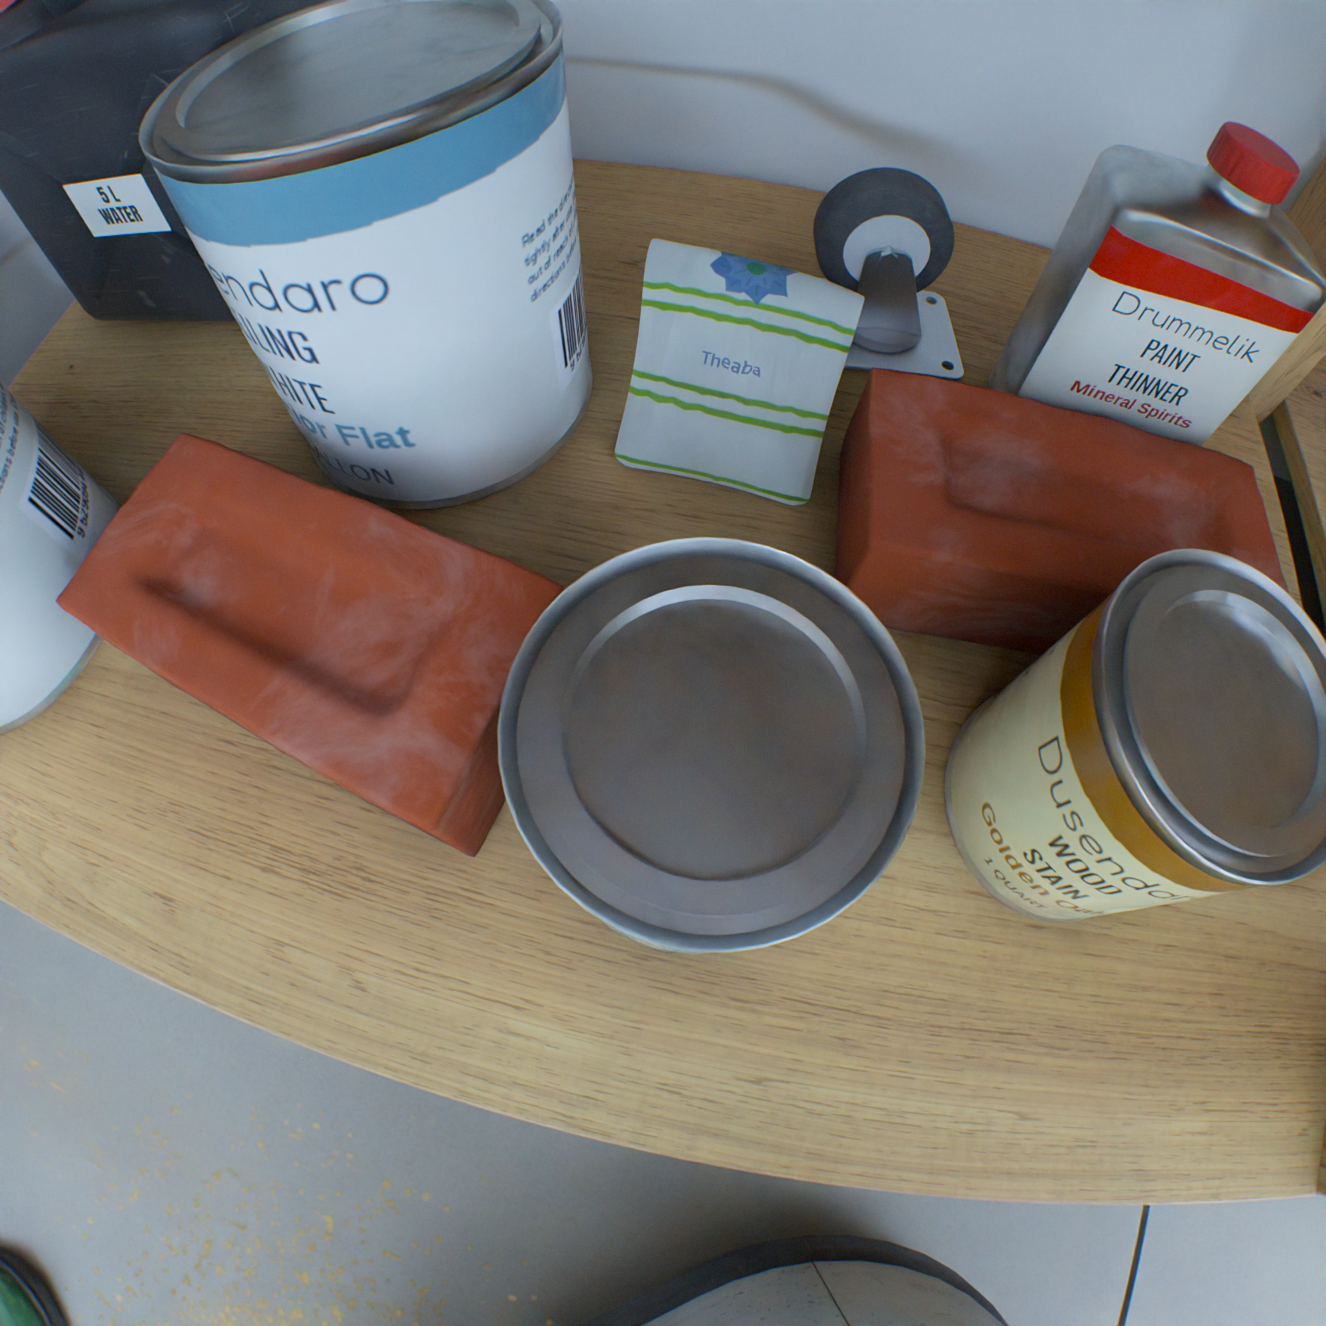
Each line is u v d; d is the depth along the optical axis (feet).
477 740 0.778
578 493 1.150
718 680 0.606
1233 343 0.821
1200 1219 1.098
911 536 0.875
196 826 0.936
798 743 0.585
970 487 0.944
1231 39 0.898
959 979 0.863
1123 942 0.872
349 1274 1.101
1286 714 0.591
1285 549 1.134
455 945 0.884
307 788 0.961
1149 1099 0.785
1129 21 0.961
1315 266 0.696
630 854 0.537
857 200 1.023
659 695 0.601
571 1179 1.196
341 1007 0.848
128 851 0.917
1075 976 0.858
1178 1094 0.783
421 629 0.858
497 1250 1.137
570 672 0.589
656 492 1.151
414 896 0.907
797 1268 0.875
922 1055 0.827
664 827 0.559
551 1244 1.144
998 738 0.815
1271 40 0.858
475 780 0.805
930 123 1.319
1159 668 0.611
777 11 1.174
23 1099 1.182
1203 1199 0.720
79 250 1.133
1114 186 0.754
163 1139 1.182
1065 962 0.866
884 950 0.881
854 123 1.372
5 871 0.895
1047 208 1.413
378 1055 0.826
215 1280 1.071
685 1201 1.180
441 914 0.899
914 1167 0.771
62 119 0.840
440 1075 0.819
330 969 0.866
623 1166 1.207
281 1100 1.234
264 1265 1.095
